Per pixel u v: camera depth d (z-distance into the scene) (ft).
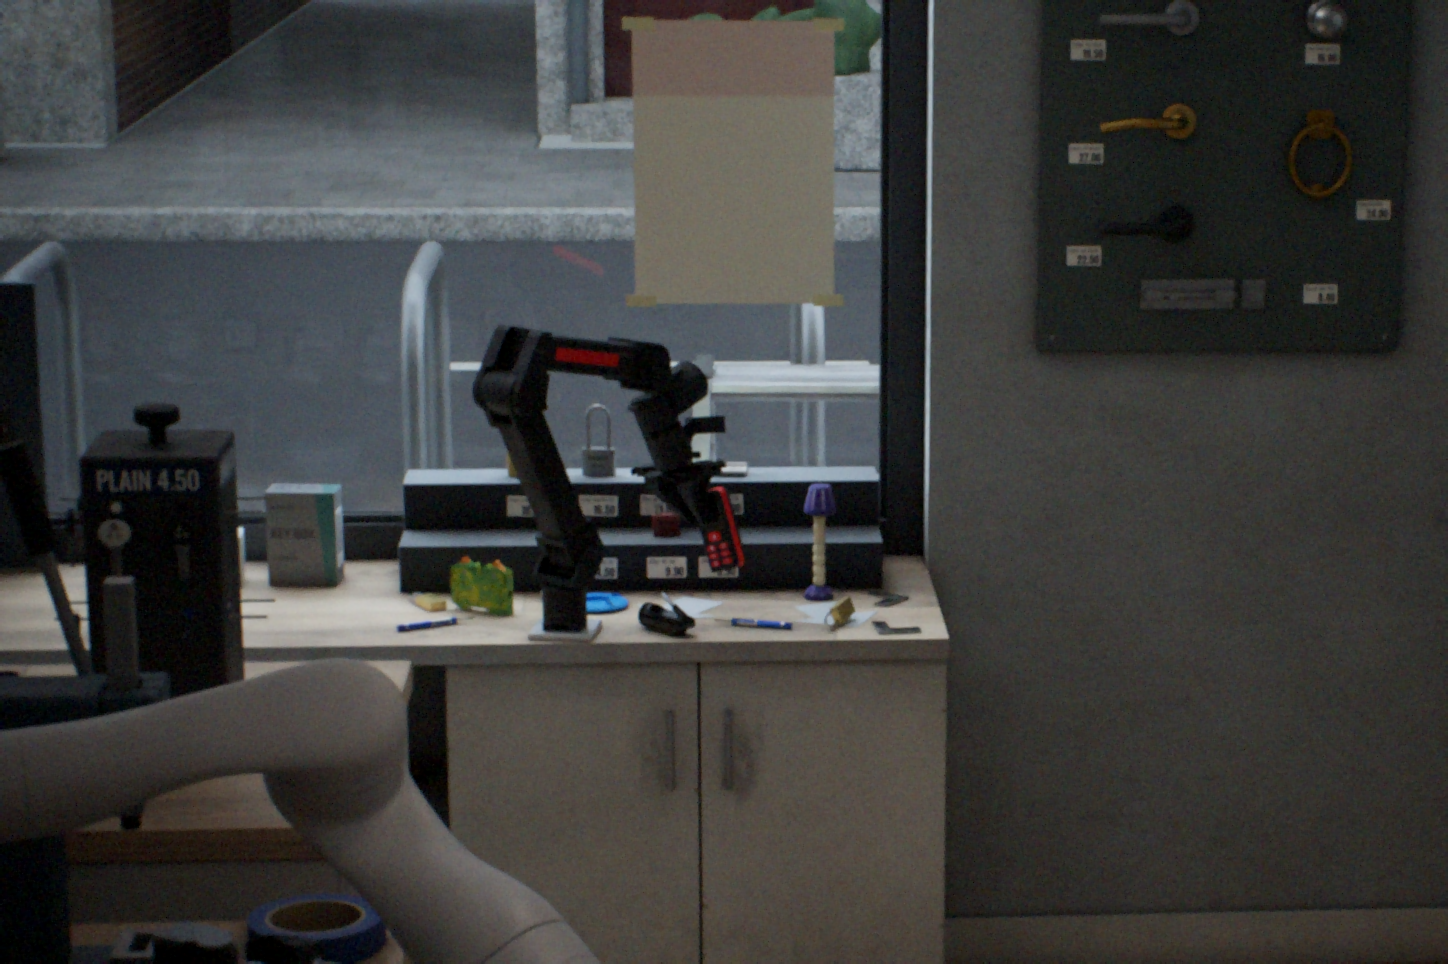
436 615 15.041
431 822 6.990
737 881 14.998
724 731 14.819
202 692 6.815
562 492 14.506
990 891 16.491
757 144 15.826
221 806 9.460
